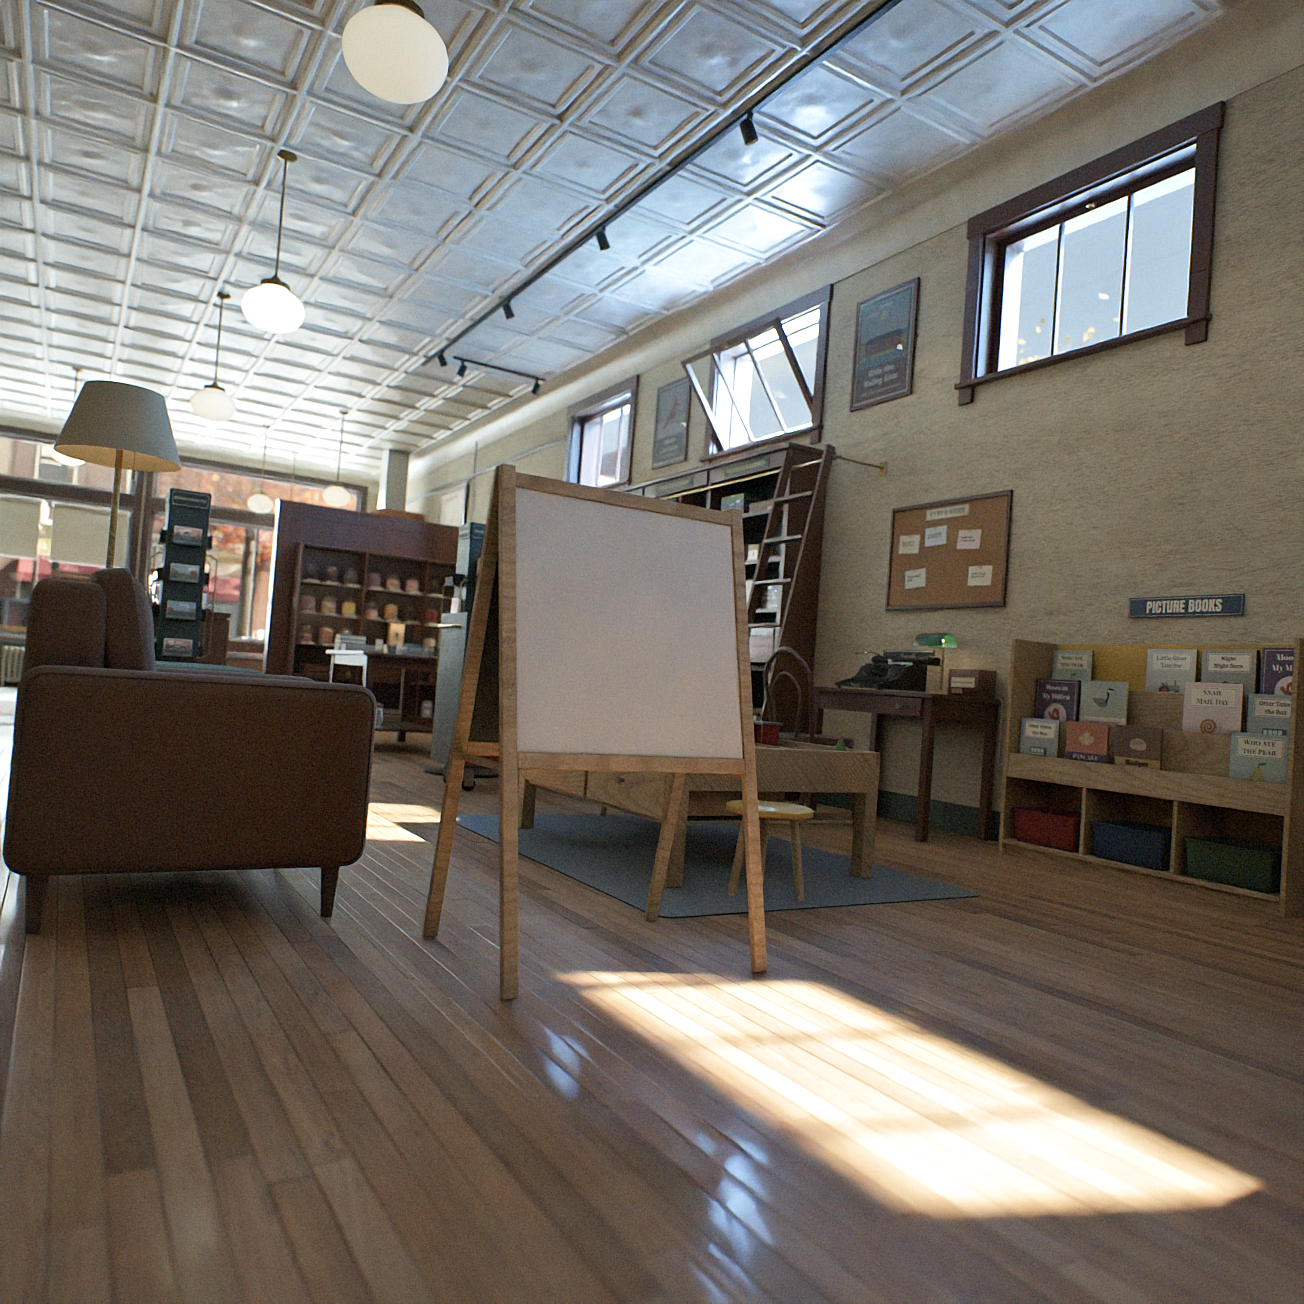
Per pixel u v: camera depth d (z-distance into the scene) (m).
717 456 7.260
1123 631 4.414
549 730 2.124
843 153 5.241
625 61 4.586
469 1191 1.231
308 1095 1.467
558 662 2.167
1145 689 4.224
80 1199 1.148
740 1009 2.017
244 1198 1.177
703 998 2.069
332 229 6.641
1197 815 3.897
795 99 4.813
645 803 3.297
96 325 9.021
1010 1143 1.484
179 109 5.301
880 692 4.963
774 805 3.132
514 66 4.721
